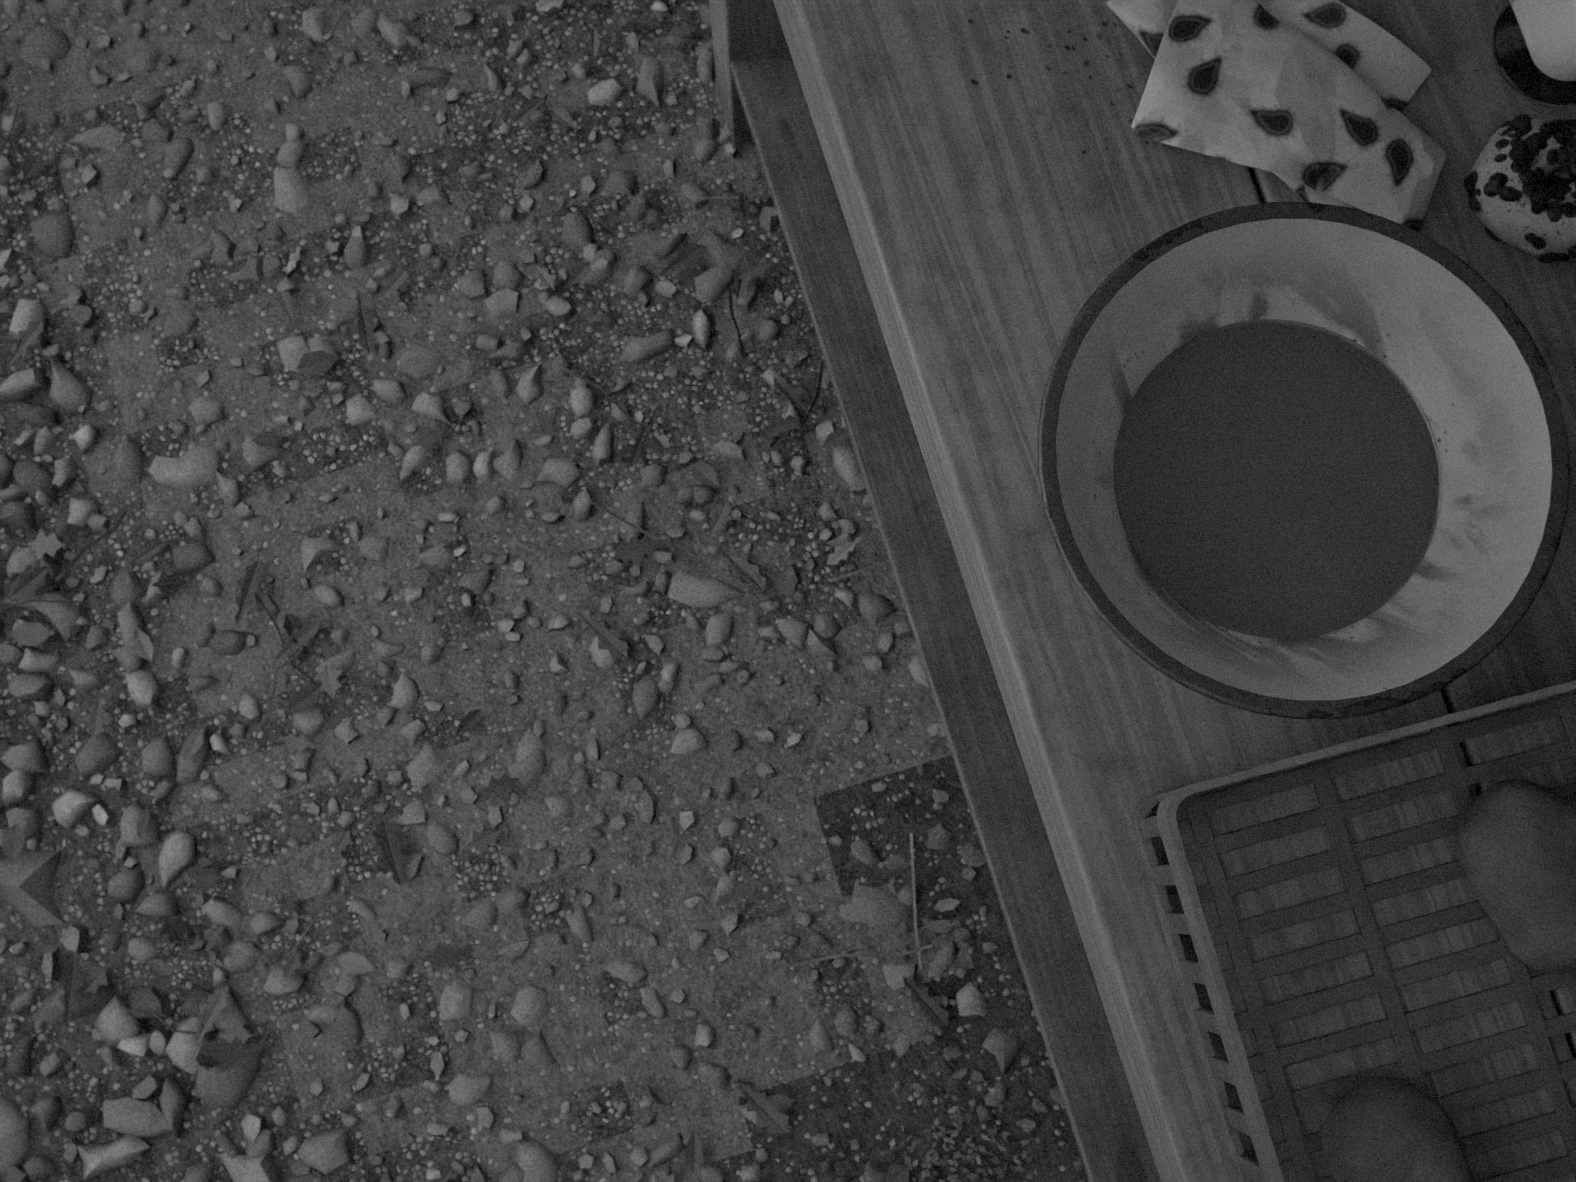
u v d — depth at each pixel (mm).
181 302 1923
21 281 1938
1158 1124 975
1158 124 1027
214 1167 1798
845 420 1697
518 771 1841
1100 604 912
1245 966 964
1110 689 990
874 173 1036
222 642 1859
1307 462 977
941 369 1018
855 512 1891
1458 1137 918
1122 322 955
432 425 1904
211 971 1826
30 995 1815
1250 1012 961
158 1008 1807
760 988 1813
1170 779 983
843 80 1045
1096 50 1048
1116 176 1036
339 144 1952
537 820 1837
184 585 1881
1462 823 948
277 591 1875
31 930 1835
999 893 1625
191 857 1830
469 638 1868
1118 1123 1594
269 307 1924
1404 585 966
